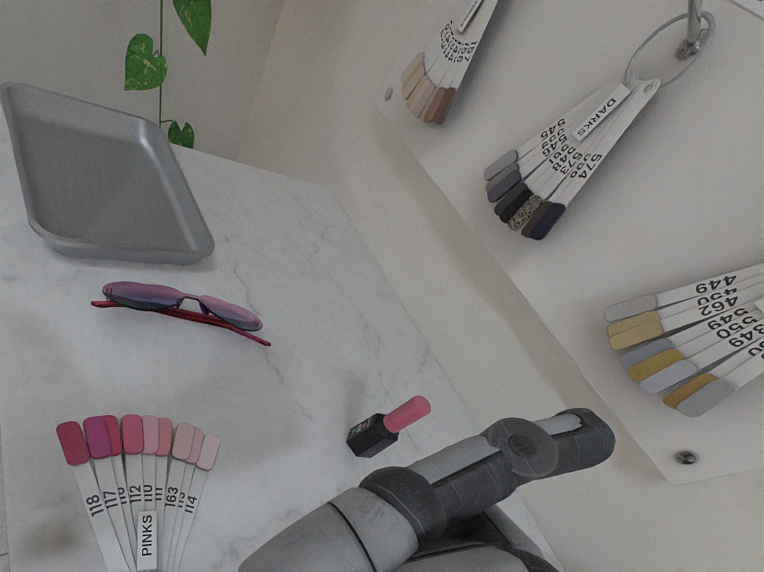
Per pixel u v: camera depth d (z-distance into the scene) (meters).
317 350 0.365
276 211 0.466
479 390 0.415
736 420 0.245
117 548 0.193
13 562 0.183
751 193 0.228
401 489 0.078
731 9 0.226
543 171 0.307
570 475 0.348
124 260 0.310
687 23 0.226
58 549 0.193
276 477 0.272
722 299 0.234
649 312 0.263
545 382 0.356
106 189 0.346
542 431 0.086
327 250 0.473
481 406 0.415
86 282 0.285
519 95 0.329
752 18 0.220
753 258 0.231
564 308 0.320
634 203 0.274
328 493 0.285
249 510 0.250
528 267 0.340
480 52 0.352
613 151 0.280
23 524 0.192
